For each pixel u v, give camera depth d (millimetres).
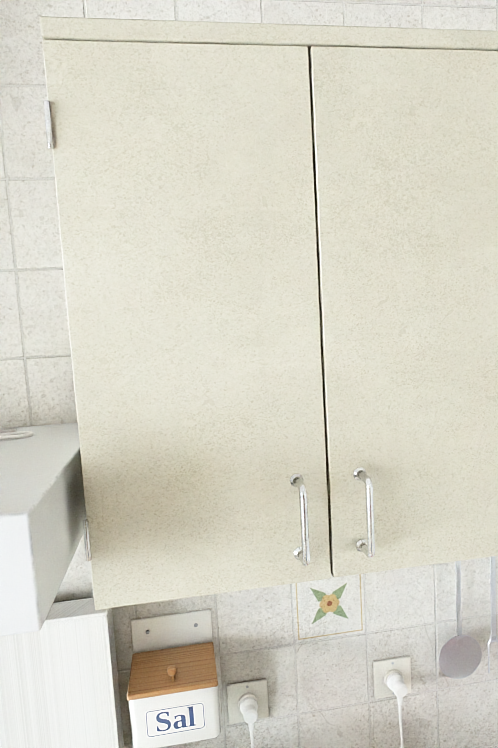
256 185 598
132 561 616
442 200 635
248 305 610
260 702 997
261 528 638
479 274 651
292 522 643
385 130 616
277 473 634
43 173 857
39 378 885
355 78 605
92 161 568
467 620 1060
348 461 647
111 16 851
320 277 622
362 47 607
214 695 863
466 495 677
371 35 602
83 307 581
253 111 590
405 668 1039
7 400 881
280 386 625
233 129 588
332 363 632
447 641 1012
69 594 928
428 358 651
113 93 565
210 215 593
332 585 1006
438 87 621
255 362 617
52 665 881
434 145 627
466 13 943
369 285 630
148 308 592
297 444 635
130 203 578
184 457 614
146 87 570
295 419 631
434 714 1068
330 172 610
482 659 1074
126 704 963
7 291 865
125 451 603
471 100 629
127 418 600
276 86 591
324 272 620
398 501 663
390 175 622
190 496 620
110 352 590
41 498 499
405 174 625
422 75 617
